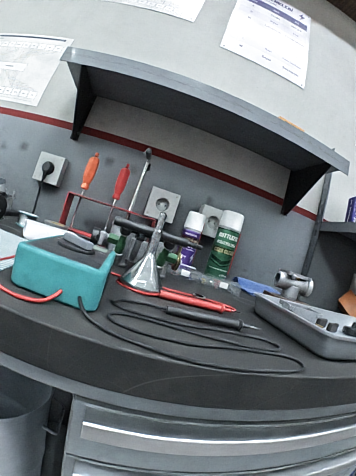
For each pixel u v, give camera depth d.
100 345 0.171
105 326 0.202
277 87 0.881
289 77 0.886
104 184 0.797
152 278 0.366
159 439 0.187
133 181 0.812
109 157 0.796
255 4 0.851
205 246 0.859
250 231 0.883
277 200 0.895
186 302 0.366
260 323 0.386
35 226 0.425
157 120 0.814
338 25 0.941
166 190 0.830
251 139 0.779
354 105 0.956
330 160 0.663
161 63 0.805
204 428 0.217
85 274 0.213
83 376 0.170
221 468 0.229
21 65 0.714
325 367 0.237
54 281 0.209
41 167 0.717
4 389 0.546
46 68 0.734
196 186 0.845
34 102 0.737
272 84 0.877
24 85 0.724
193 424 0.219
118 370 0.174
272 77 0.877
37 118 0.746
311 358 0.261
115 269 0.460
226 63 0.844
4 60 0.697
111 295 0.296
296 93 0.897
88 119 0.777
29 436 0.336
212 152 0.849
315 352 0.275
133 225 0.437
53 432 0.371
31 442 0.344
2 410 0.540
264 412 0.238
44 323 0.165
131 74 0.562
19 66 0.713
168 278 0.557
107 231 0.806
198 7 0.810
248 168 0.872
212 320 0.300
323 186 0.920
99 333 0.185
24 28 0.699
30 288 0.205
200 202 0.850
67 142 0.770
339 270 0.962
